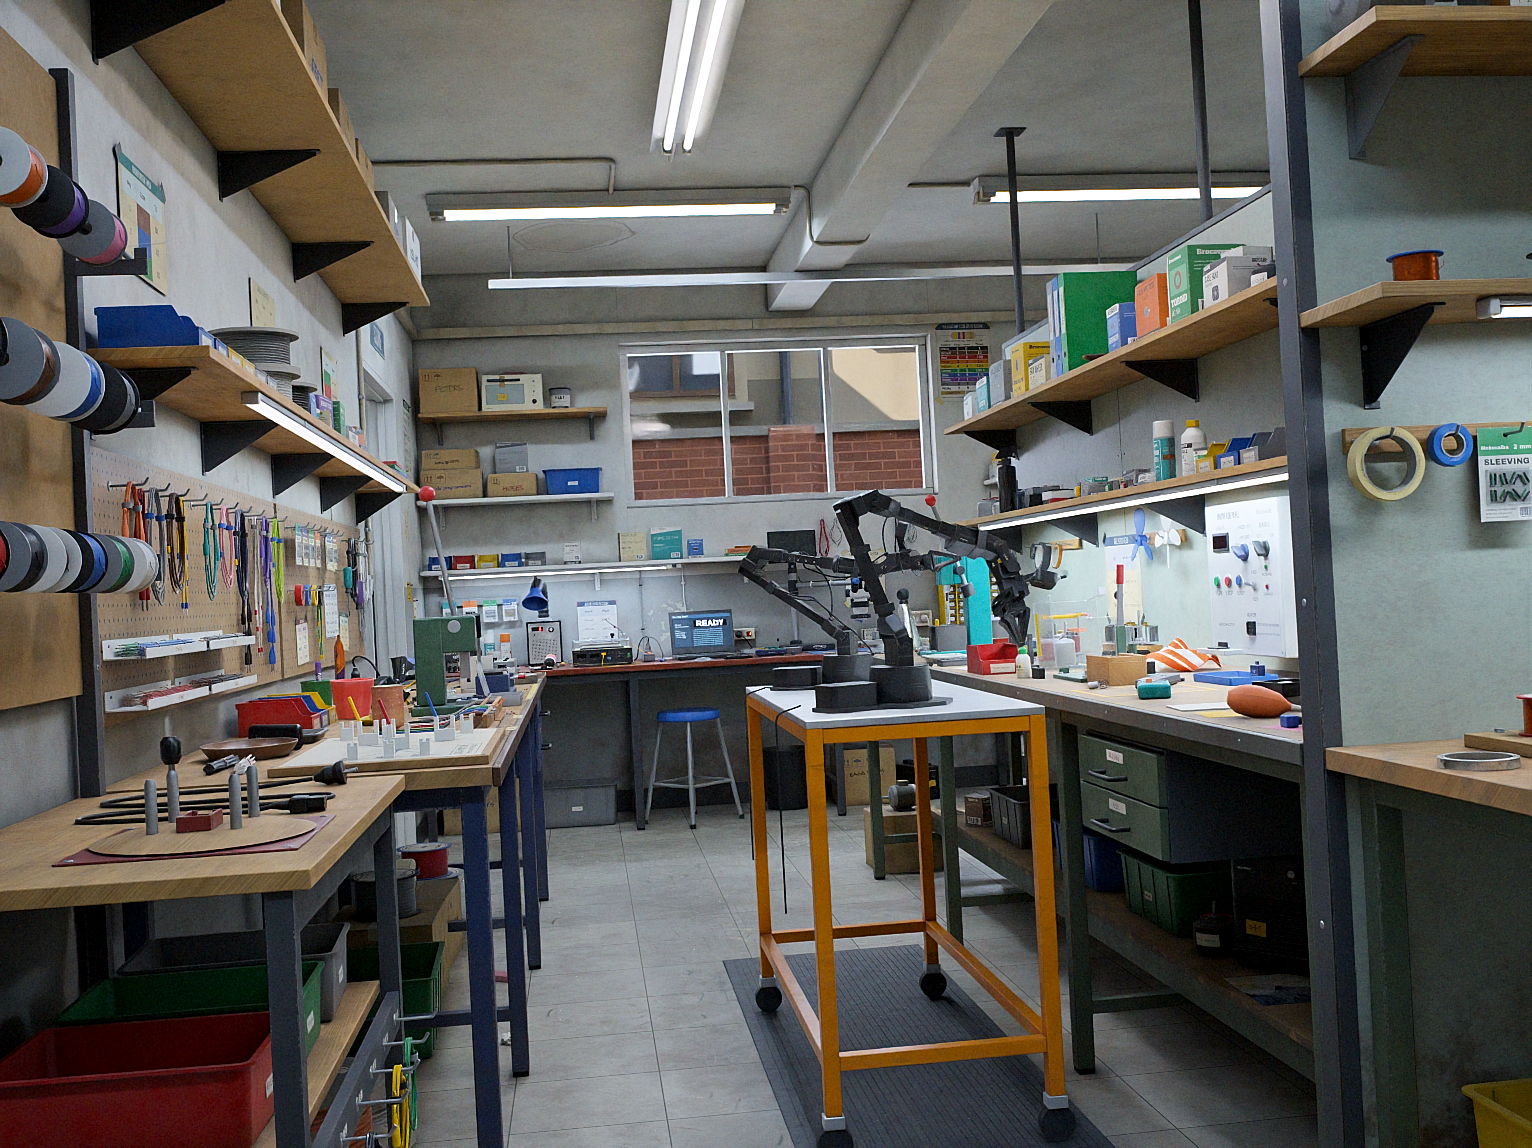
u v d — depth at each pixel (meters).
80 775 2.328
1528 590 2.116
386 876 2.382
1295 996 2.963
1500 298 1.890
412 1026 3.484
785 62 4.850
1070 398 4.769
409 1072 2.151
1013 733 5.693
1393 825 2.005
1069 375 4.272
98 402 2.037
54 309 2.286
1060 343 4.370
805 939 3.940
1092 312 4.324
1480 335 2.115
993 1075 3.333
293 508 4.255
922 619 7.908
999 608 3.184
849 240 6.363
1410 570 2.094
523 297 7.752
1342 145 2.095
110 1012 2.045
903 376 16.471
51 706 2.251
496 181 6.048
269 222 4.110
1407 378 2.100
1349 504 2.085
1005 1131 2.995
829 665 3.718
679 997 4.130
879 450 11.327
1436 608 2.098
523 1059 3.507
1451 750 1.968
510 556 7.664
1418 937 2.085
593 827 7.268
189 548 3.049
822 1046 2.868
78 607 2.329
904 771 7.733
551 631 7.518
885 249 7.658
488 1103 2.491
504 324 7.737
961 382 8.027
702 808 7.716
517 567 7.472
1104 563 4.789
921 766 3.985
